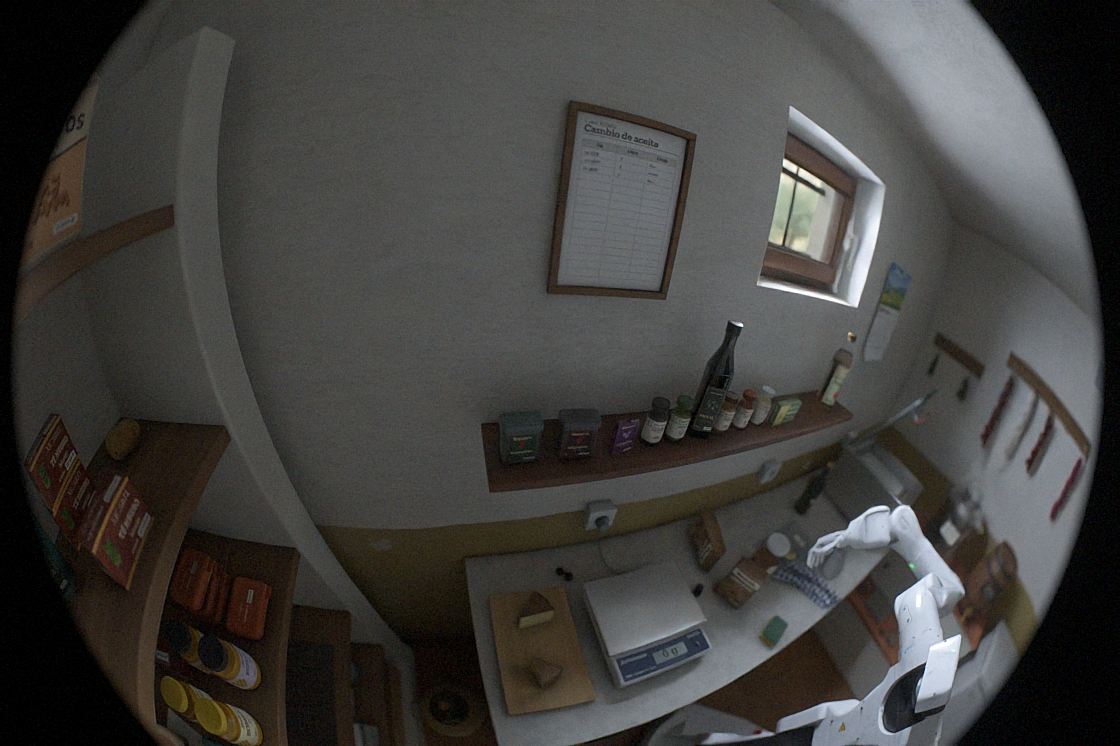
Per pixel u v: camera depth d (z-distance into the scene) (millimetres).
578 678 623
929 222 818
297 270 456
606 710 554
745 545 1037
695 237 616
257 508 452
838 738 189
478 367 640
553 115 450
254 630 307
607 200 530
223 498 419
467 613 1192
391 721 763
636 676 593
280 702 231
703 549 964
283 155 355
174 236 217
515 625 746
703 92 467
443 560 936
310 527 601
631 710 551
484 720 950
